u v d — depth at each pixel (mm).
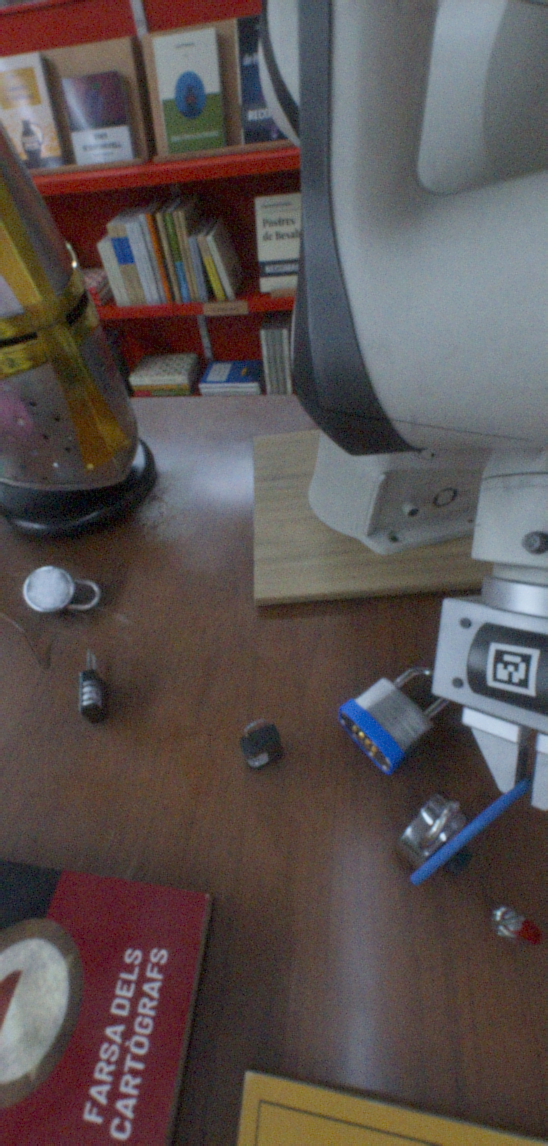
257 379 1990
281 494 550
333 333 180
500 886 305
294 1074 264
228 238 1735
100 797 368
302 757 369
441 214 167
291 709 394
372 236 165
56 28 1489
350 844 328
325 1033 272
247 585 486
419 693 391
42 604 464
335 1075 262
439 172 246
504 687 242
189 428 688
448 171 243
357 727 351
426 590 449
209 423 690
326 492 490
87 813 362
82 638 467
